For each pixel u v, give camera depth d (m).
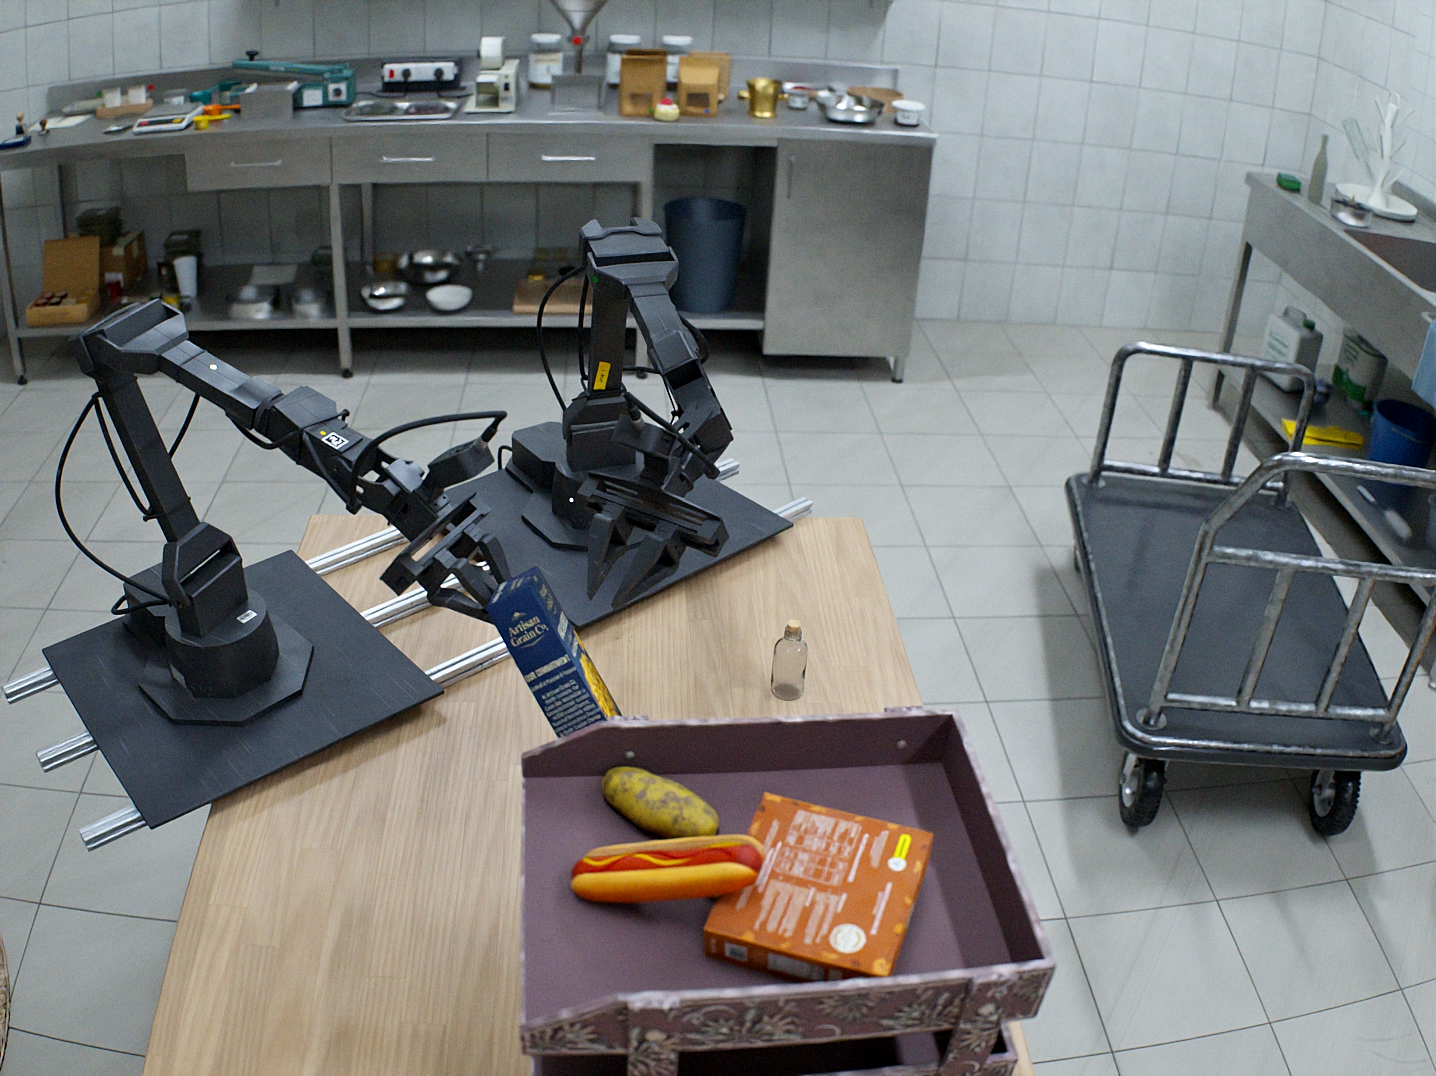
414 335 4.445
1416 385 2.854
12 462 3.508
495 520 1.711
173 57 4.021
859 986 0.753
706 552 1.184
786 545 1.746
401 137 3.683
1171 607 2.663
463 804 1.271
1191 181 4.597
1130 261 4.760
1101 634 2.585
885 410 4.100
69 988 1.887
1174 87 4.392
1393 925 2.178
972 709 2.789
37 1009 1.824
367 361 4.236
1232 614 2.647
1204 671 2.461
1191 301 4.869
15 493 3.349
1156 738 2.272
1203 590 2.728
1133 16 4.240
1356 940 2.153
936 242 4.667
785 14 4.176
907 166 3.868
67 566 3.047
